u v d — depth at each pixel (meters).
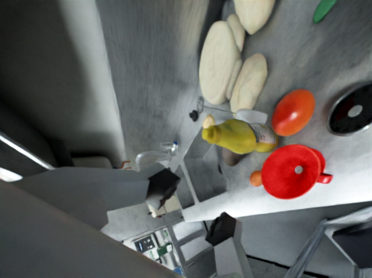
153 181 0.052
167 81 0.422
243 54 0.315
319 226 0.909
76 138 0.526
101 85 0.379
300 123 0.231
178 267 2.417
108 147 0.644
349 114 0.194
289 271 0.588
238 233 0.065
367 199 0.232
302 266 0.605
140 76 0.381
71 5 0.240
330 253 1.042
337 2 0.189
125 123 0.525
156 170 0.057
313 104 0.218
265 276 1.359
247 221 1.711
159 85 0.426
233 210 0.558
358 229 0.698
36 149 0.388
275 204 0.384
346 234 0.738
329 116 0.211
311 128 0.260
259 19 0.249
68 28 0.263
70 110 0.415
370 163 0.215
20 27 0.243
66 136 0.501
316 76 0.231
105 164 0.659
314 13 0.206
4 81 0.303
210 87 0.380
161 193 0.055
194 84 0.466
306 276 1.173
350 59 0.197
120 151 0.708
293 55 0.246
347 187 0.248
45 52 0.282
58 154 0.497
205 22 0.317
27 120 0.399
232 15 0.283
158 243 2.535
